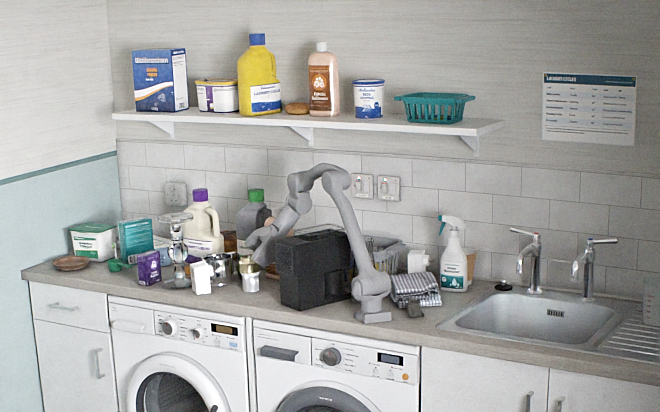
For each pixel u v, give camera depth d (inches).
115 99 168.86
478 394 120.32
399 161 142.72
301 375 134.34
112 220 173.59
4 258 155.04
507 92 131.16
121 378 153.57
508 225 136.37
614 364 109.19
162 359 145.37
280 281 133.70
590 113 125.71
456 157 138.08
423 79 137.28
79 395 160.08
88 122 165.16
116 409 156.34
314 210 153.13
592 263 127.64
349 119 137.93
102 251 159.11
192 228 151.78
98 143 167.85
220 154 159.74
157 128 165.72
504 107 132.03
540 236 130.80
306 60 146.54
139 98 157.08
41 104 156.15
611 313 126.14
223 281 144.11
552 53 126.16
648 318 120.28
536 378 115.41
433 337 120.60
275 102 146.88
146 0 159.19
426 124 130.70
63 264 159.18
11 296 157.43
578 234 131.15
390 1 136.41
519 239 136.08
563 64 125.80
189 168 164.00
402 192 143.94
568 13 123.40
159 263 147.24
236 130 157.15
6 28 147.90
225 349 140.50
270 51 149.45
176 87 153.78
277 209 142.20
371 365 127.40
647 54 119.47
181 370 143.56
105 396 156.76
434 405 124.22
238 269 146.37
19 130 153.37
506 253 137.76
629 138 123.85
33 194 157.86
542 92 128.43
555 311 130.90
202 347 142.59
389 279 126.51
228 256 146.15
